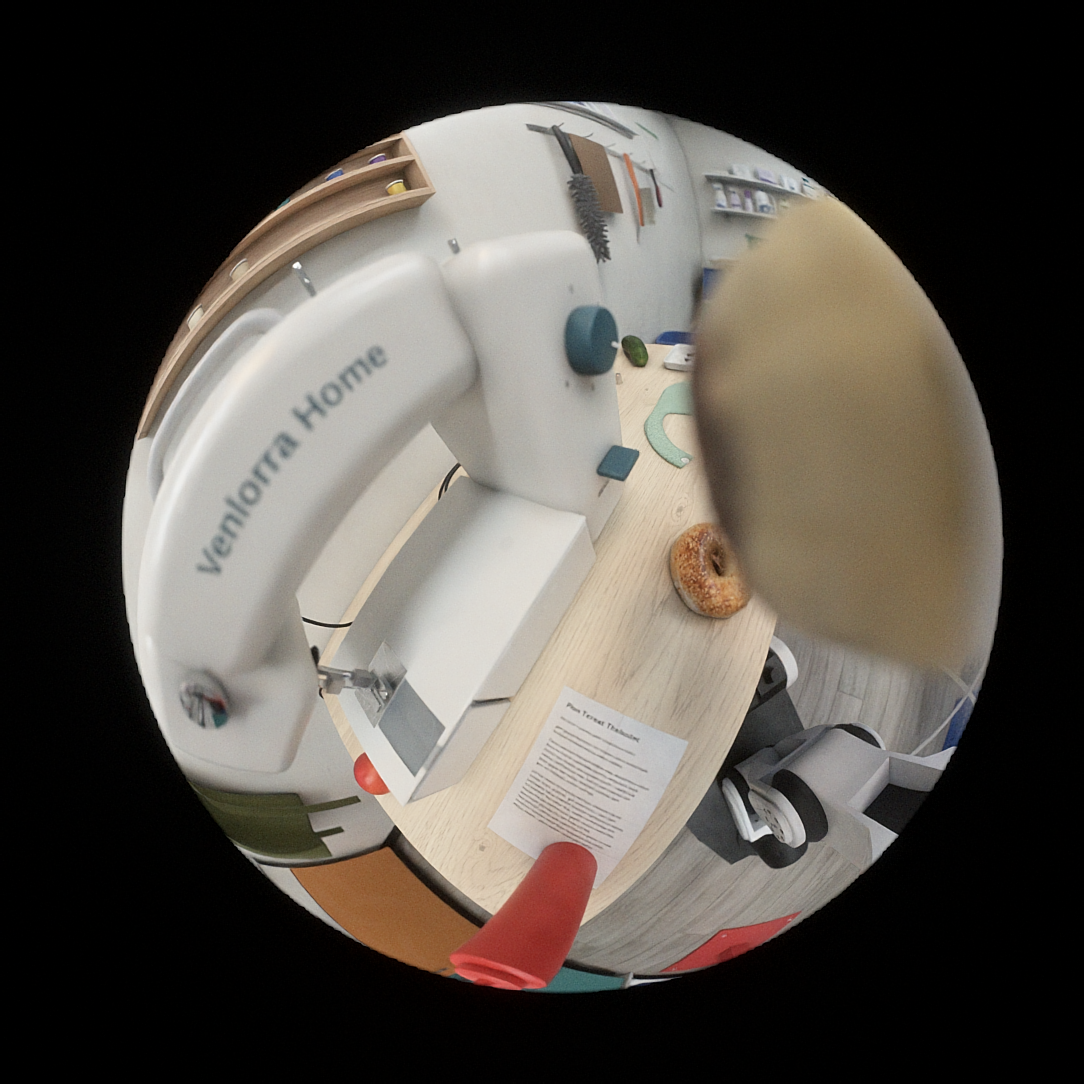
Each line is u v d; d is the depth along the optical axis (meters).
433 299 0.068
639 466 0.324
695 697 0.181
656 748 0.168
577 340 0.105
